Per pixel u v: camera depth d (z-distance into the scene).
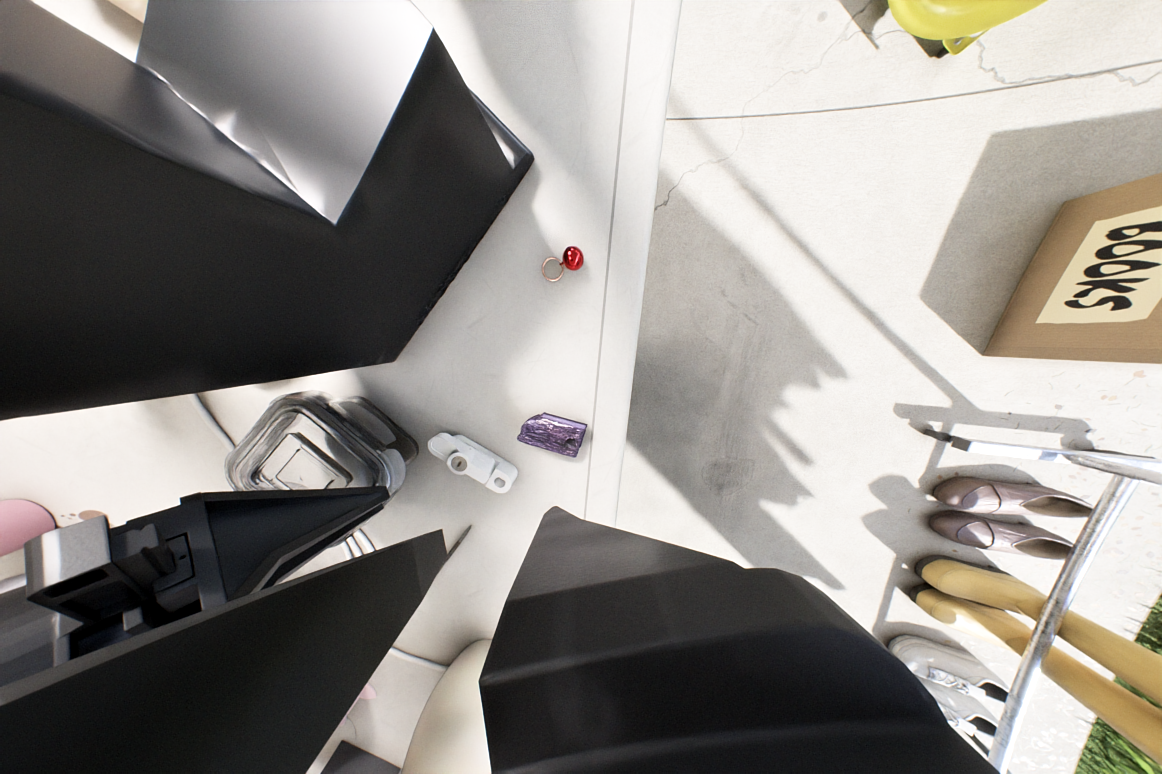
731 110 0.810
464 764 0.248
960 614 0.955
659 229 0.887
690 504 1.068
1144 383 0.854
